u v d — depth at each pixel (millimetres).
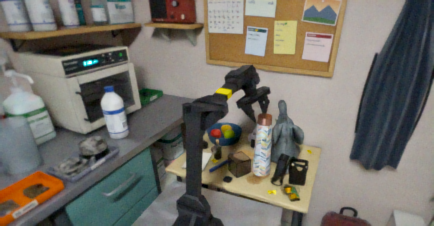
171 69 1492
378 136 1077
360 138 1177
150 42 1464
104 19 1214
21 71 1069
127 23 1362
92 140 924
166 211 887
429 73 960
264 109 992
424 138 1117
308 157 1234
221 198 952
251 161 1195
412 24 903
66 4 1057
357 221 1309
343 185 1389
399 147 1107
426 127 1094
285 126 1108
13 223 635
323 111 1245
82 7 1265
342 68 1122
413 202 1273
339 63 1117
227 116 1486
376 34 1013
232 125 1446
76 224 811
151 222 840
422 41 887
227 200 943
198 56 1381
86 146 889
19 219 648
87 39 1326
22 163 875
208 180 1062
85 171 817
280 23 1126
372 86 1045
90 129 1064
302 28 1102
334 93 1185
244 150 1263
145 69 1571
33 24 952
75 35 1261
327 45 1090
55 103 1039
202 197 694
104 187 893
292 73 1221
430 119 1073
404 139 1077
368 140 1149
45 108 992
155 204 916
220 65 1354
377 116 1083
